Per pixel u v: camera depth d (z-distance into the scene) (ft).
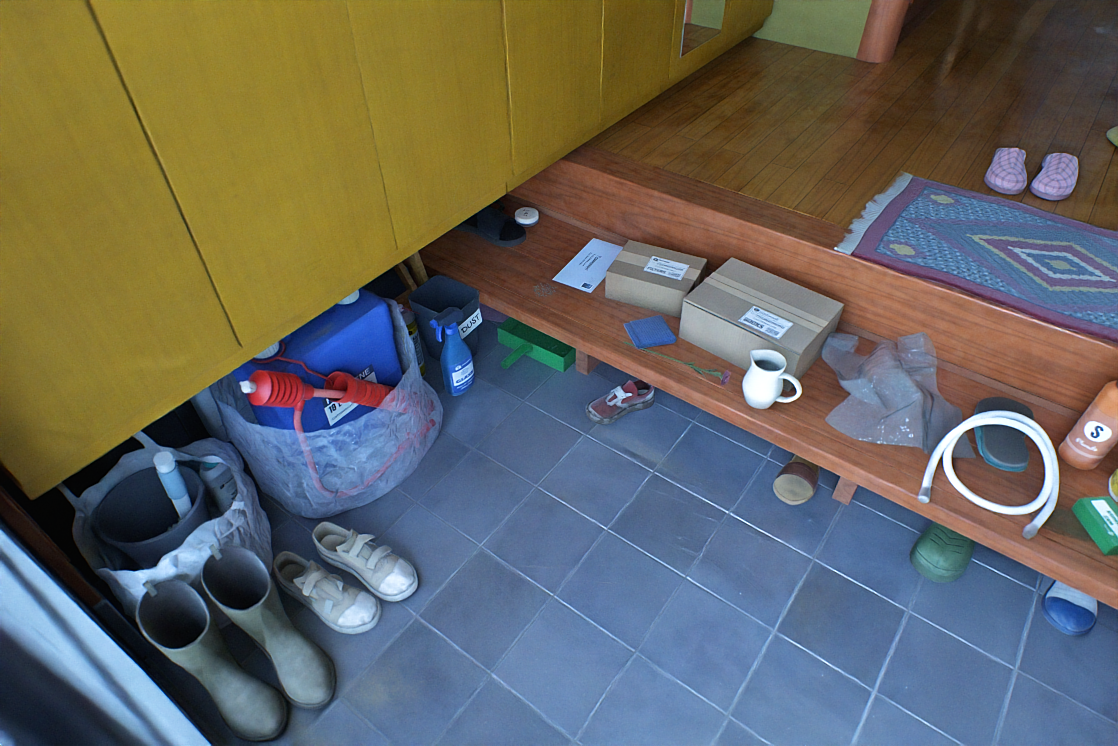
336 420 5.323
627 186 6.200
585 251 6.536
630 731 4.115
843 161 6.380
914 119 6.989
